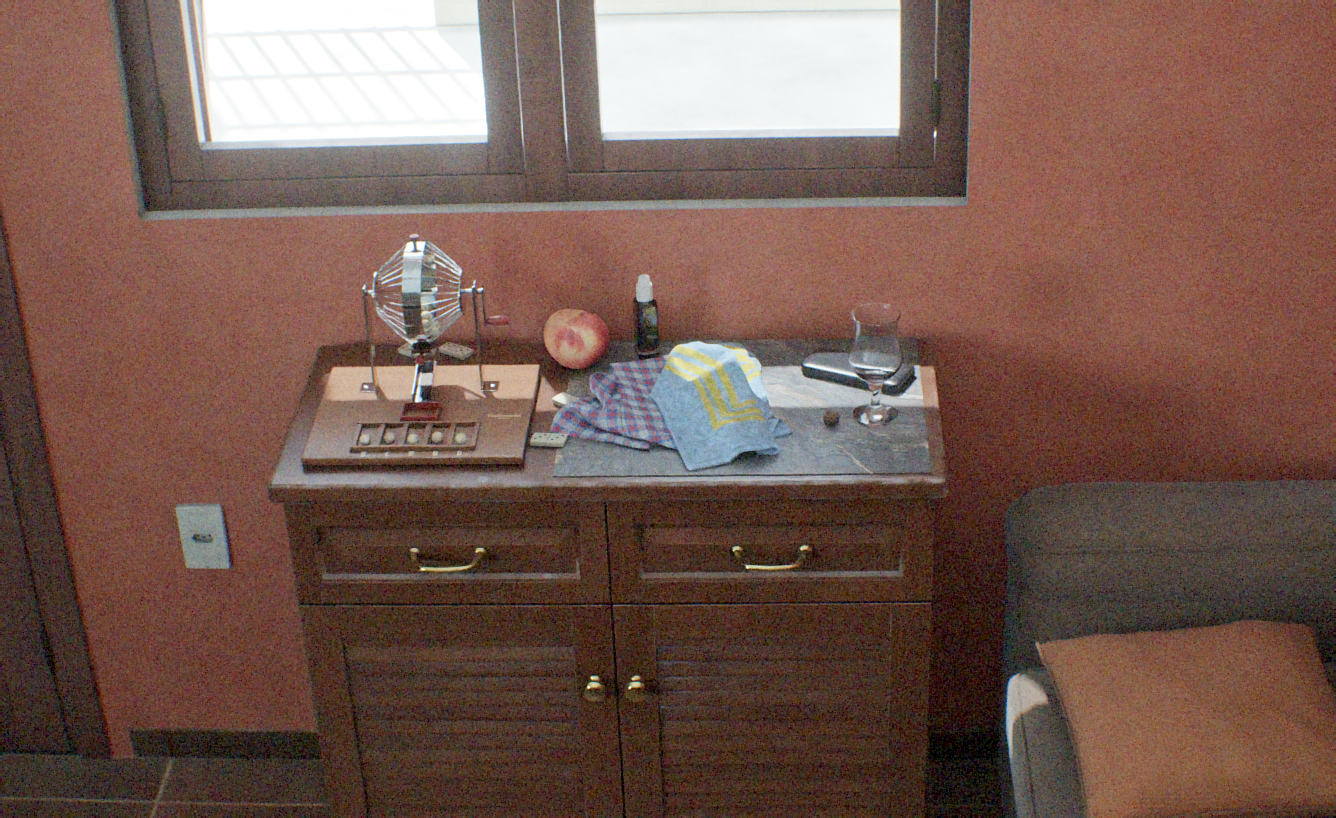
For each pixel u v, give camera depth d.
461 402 3.120
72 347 3.367
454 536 3.022
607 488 2.954
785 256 3.240
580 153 3.206
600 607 3.063
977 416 3.358
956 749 3.664
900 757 3.170
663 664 3.117
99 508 3.511
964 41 3.095
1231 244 3.197
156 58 3.158
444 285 3.288
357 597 3.073
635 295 3.282
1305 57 3.048
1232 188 3.153
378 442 3.021
